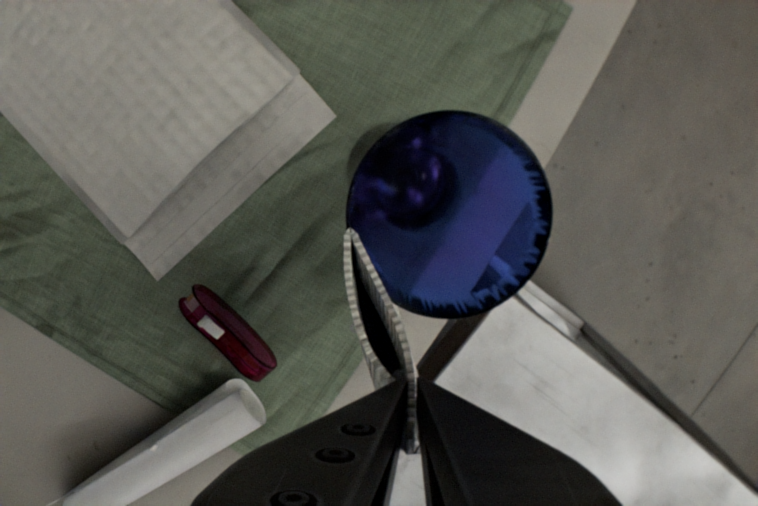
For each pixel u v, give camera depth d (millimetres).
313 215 374
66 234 423
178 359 425
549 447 80
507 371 405
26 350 459
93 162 394
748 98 926
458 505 74
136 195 388
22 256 437
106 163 389
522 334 395
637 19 963
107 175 393
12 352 463
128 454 421
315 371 400
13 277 444
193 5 352
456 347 418
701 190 1007
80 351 444
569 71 308
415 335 376
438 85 332
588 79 306
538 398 403
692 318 1074
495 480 73
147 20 360
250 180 372
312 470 83
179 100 357
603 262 1108
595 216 1091
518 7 306
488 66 321
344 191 365
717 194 997
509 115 325
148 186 379
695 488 382
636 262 1087
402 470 446
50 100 393
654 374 1128
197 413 430
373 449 90
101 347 439
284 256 386
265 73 351
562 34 304
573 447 404
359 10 333
